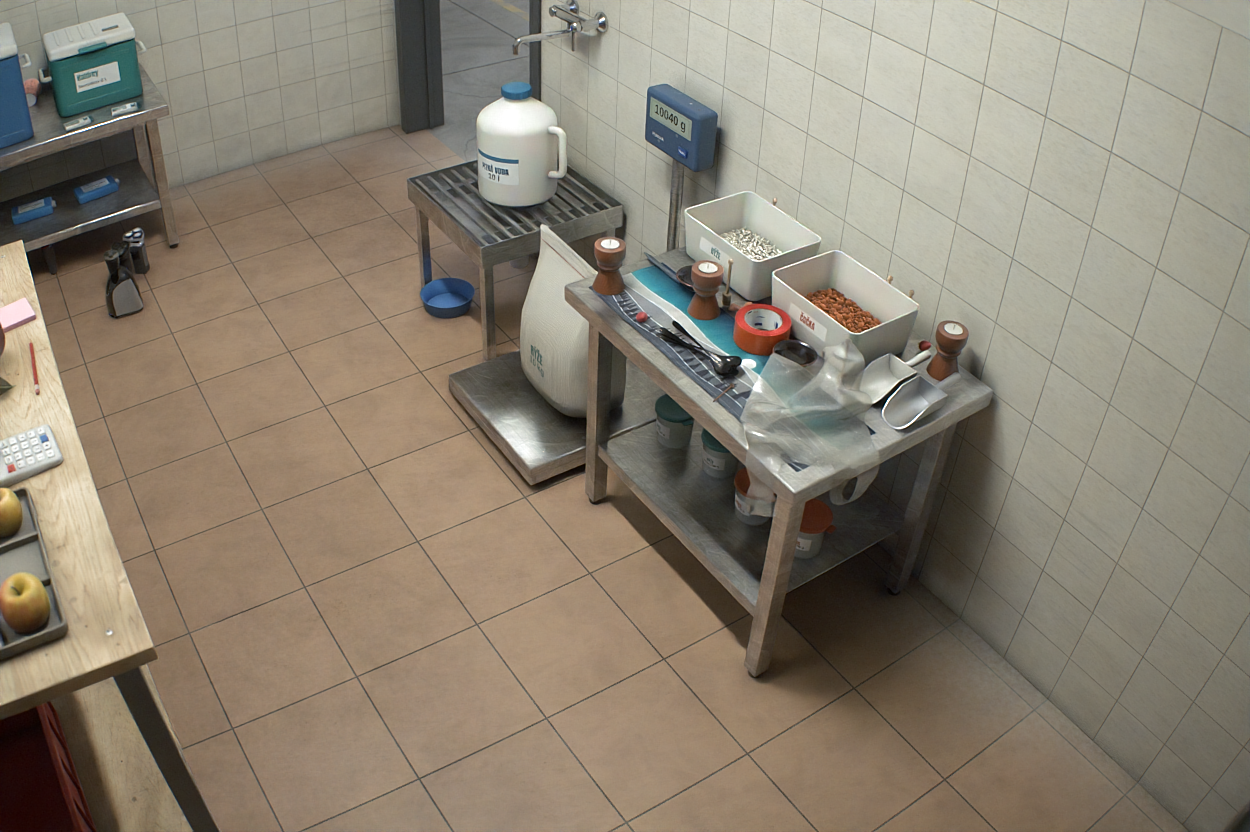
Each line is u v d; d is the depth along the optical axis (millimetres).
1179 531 1793
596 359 2432
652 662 2333
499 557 2570
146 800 1755
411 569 2530
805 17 2230
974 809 2017
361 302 3401
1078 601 2075
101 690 1940
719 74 2555
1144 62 1559
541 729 2187
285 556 2545
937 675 2297
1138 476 1850
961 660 2329
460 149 4265
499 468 2814
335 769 2084
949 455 2302
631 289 2350
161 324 3294
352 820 1991
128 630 1280
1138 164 1644
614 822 2014
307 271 3542
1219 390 1634
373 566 2533
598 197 3153
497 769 2105
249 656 2301
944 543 2402
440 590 2482
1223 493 1681
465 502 2713
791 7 2255
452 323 3318
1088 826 1961
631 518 2683
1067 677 2159
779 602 2146
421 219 3273
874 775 2095
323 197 3946
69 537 1401
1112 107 1650
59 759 1628
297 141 4230
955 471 2300
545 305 2757
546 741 2164
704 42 2560
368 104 4321
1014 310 2008
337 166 4147
